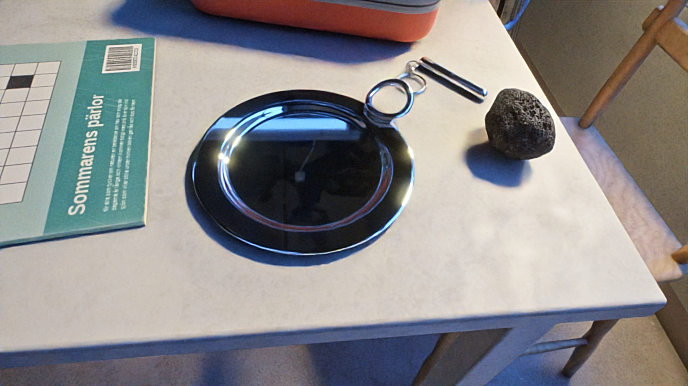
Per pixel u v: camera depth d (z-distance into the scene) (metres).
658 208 1.076
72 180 0.285
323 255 0.271
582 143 0.806
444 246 0.284
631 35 1.145
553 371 0.978
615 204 0.717
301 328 0.242
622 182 0.749
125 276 0.250
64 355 0.227
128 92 0.344
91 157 0.298
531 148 0.314
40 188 0.278
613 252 0.293
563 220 0.307
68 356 0.229
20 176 0.283
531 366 0.981
